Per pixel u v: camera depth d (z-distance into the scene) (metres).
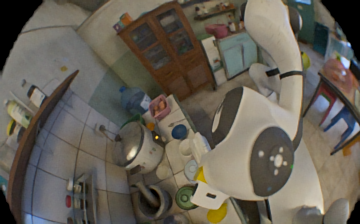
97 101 0.807
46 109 0.224
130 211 0.531
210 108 1.707
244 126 0.113
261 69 0.413
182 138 0.621
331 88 0.343
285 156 0.078
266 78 0.405
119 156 0.498
